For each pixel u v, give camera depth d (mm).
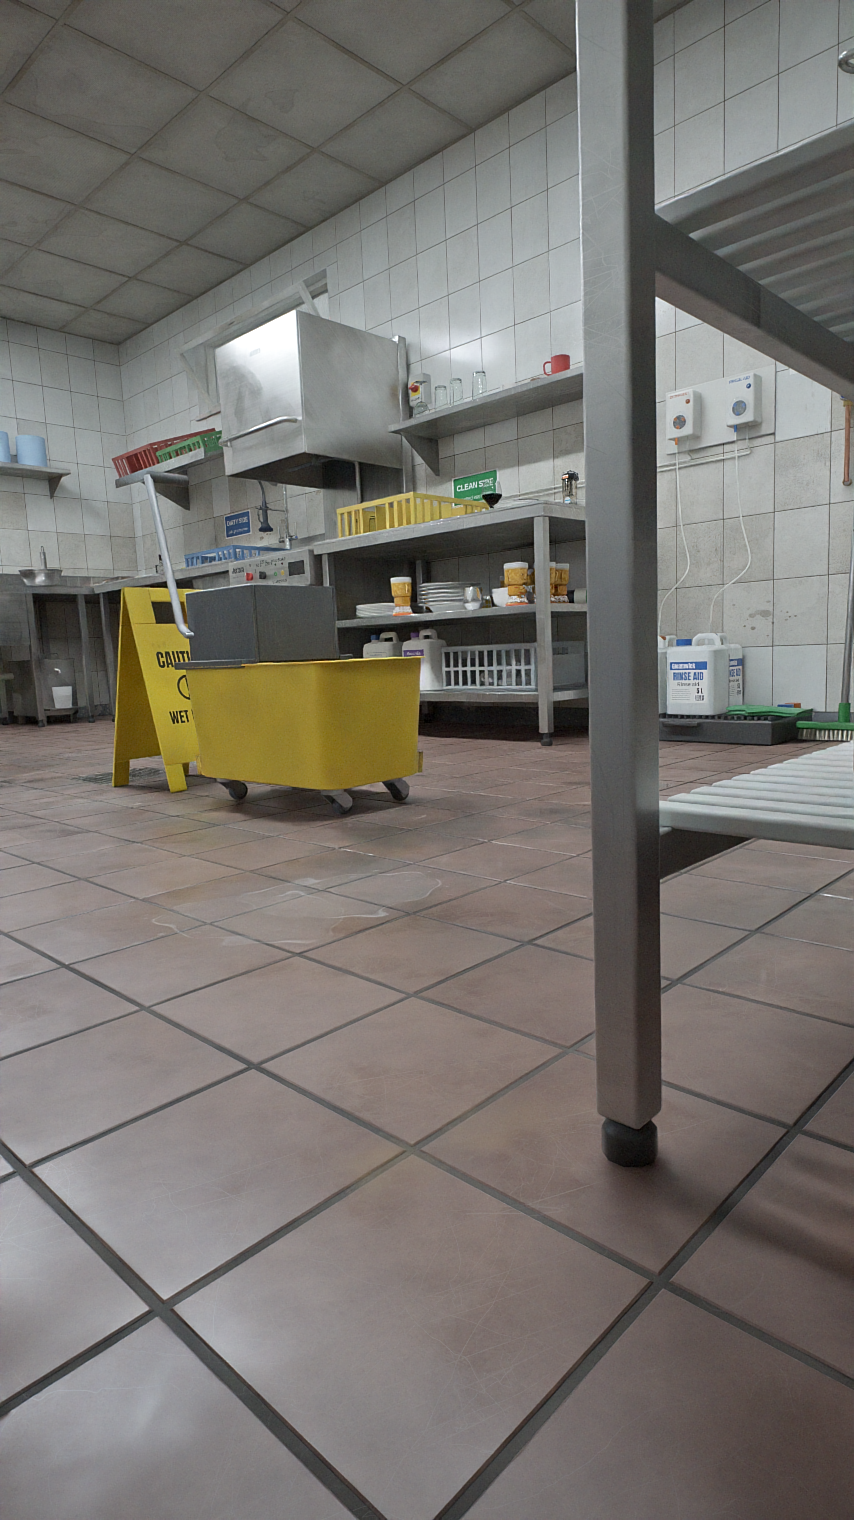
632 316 525
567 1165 610
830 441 3024
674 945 1042
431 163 4093
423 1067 763
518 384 3908
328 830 1820
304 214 4566
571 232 3624
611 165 517
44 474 5821
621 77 506
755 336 683
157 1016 902
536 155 3693
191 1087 745
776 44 2981
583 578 3798
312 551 3949
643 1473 381
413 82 3543
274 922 1201
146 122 3733
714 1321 465
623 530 543
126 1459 399
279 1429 413
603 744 573
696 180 3232
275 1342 464
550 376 3437
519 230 3800
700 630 3448
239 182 4234
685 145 3244
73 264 5020
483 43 3337
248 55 3343
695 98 3196
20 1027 886
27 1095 744
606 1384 428
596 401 544
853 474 2985
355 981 972
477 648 3499
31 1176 627
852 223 573
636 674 554
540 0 3128
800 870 1350
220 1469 392
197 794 2393
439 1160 624
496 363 3978
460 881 1373
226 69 3421
